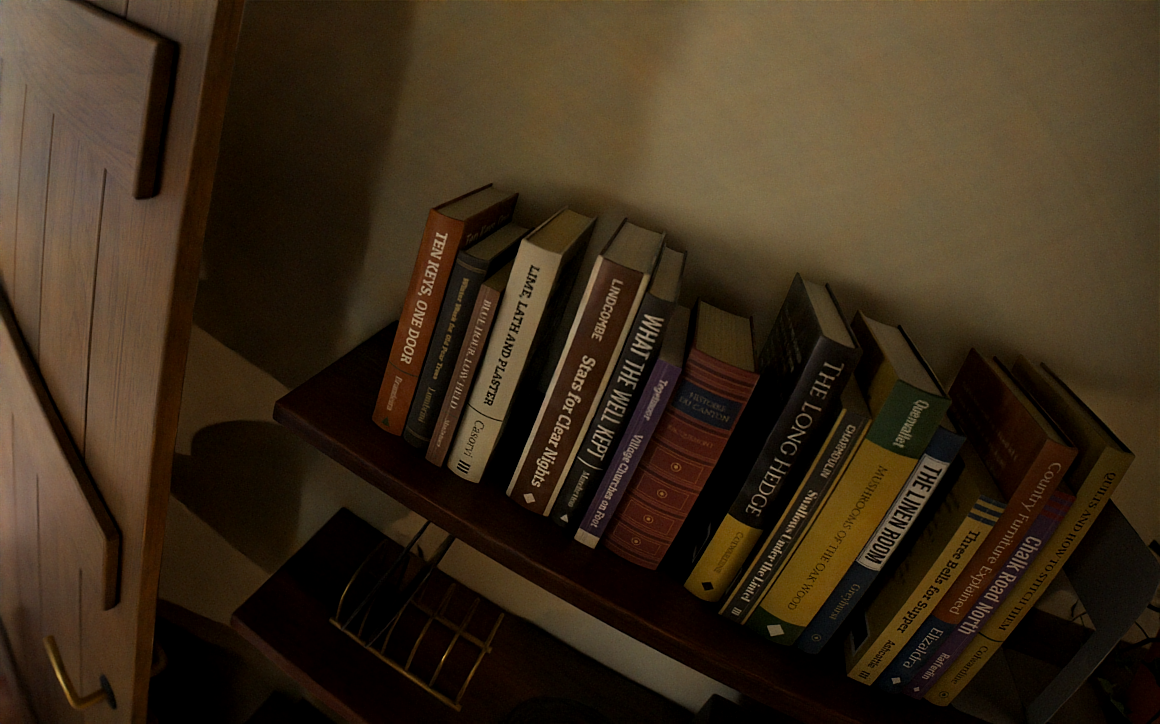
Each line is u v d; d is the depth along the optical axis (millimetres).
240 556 960
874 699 312
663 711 573
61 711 900
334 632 625
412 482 479
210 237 912
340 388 584
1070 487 273
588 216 613
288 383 856
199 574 1030
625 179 590
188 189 448
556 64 617
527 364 482
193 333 957
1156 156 341
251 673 990
